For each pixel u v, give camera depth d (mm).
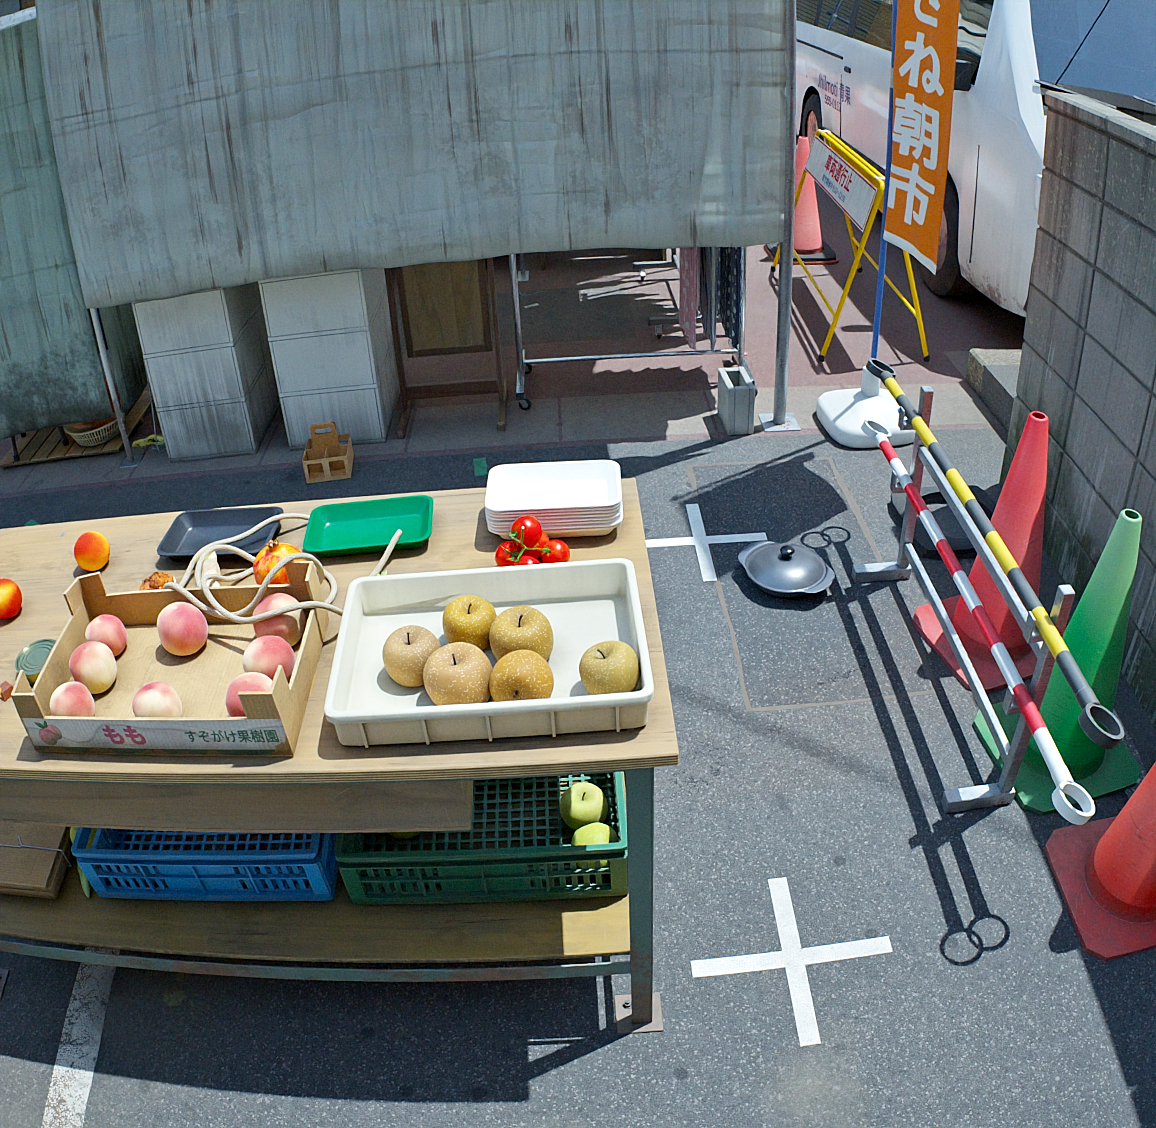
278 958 1629
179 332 3384
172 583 1493
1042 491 2318
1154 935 1763
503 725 1297
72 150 2810
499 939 1667
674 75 2880
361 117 2885
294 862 1663
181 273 3135
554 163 3022
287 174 2971
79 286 3263
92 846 1720
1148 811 1727
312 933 1673
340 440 3695
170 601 1504
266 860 1664
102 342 3415
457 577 1512
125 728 1259
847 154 4179
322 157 2959
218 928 1671
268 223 3075
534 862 1663
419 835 1857
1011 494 2345
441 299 3659
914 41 2659
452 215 3105
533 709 1273
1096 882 1873
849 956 1861
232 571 1660
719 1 2722
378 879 1685
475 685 1315
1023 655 2538
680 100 2930
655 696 1375
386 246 3144
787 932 1924
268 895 1709
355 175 3003
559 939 1665
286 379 3533
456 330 3749
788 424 3695
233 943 1645
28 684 1281
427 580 1511
